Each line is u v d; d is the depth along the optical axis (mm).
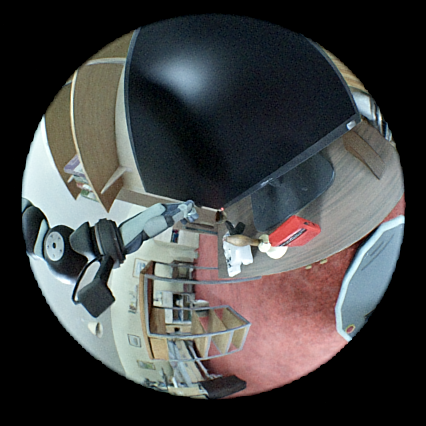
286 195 251
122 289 1724
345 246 92
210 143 174
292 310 410
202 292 1912
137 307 1628
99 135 200
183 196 395
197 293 2156
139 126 133
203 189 333
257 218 342
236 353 475
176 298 2235
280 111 96
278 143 148
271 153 172
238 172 241
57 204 348
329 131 83
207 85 81
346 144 85
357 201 81
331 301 205
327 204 150
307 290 402
